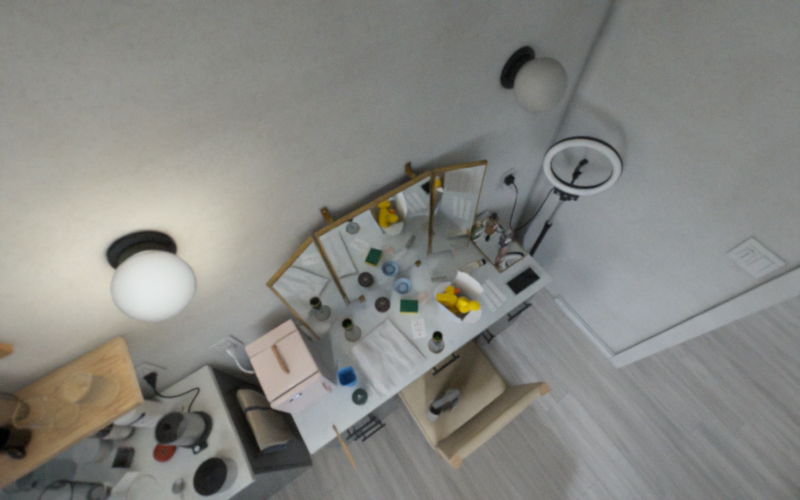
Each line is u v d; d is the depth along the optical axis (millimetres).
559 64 1011
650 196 1396
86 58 520
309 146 871
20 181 583
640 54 1164
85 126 579
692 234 1331
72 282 771
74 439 848
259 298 1225
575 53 1240
